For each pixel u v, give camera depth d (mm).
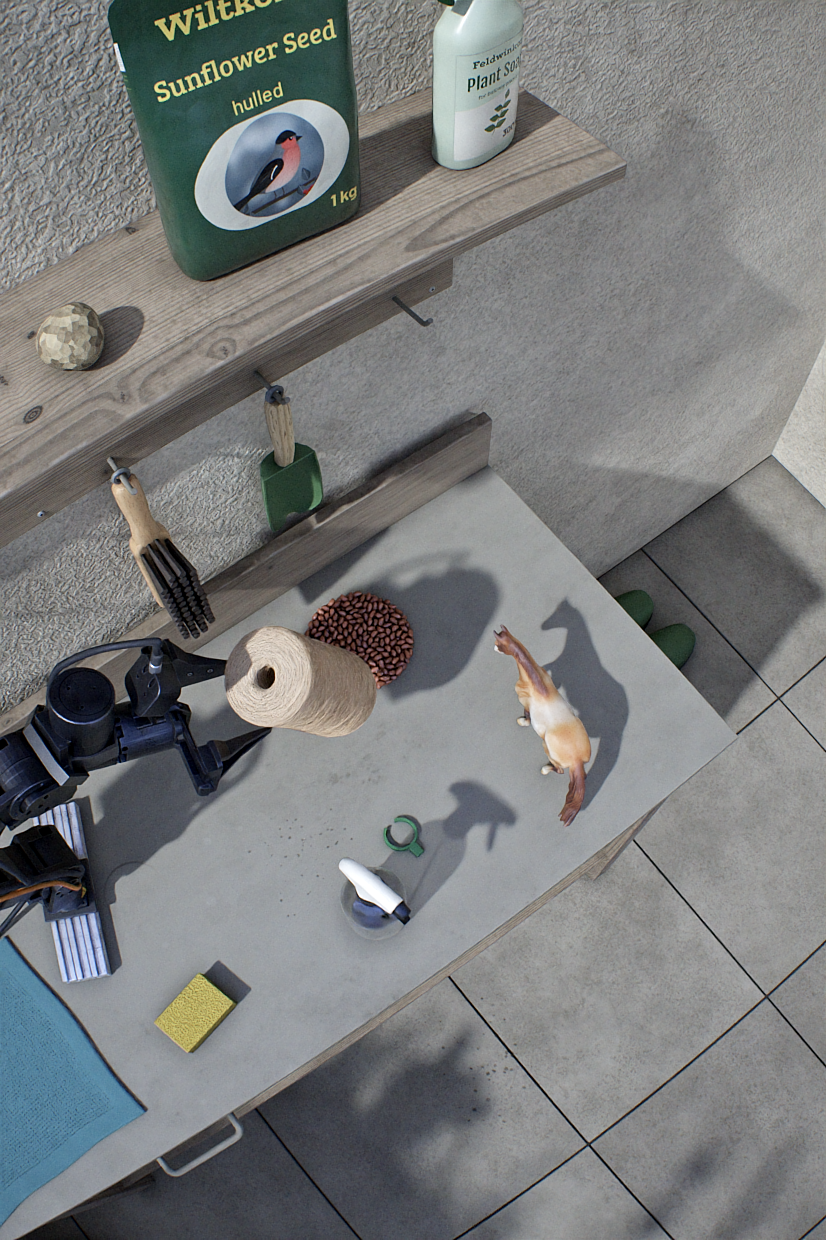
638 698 1315
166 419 982
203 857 1217
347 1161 1810
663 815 2138
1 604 1054
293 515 1318
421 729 1295
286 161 674
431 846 1228
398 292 1060
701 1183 1782
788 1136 1819
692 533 2446
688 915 2041
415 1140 1833
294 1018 1131
